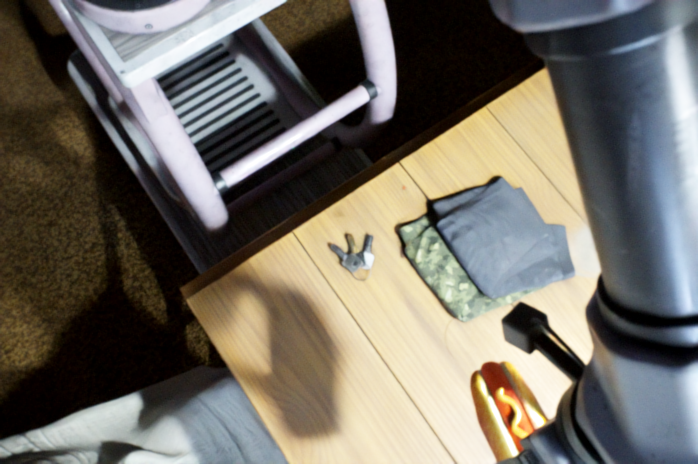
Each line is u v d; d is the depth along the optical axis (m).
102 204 1.674
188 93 1.476
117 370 1.540
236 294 0.844
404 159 0.910
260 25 1.632
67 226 1.653
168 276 1.616
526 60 1.834
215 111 1.463
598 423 0.321
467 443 0.789
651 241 0.238
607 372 0.299
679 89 0.204
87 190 1.686
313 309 0.839
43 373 1.535
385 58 0.925
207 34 0.683
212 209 0.938
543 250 0.856
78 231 1.650
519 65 1.828
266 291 0.846
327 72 1.811
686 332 0.254
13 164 1.706
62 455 0.935
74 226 1.654
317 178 1.499
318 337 0.828
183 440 1.040
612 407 0.313
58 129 1.741
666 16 0.187
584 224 0.883
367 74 0.966
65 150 1.721
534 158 0.913
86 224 1.656
